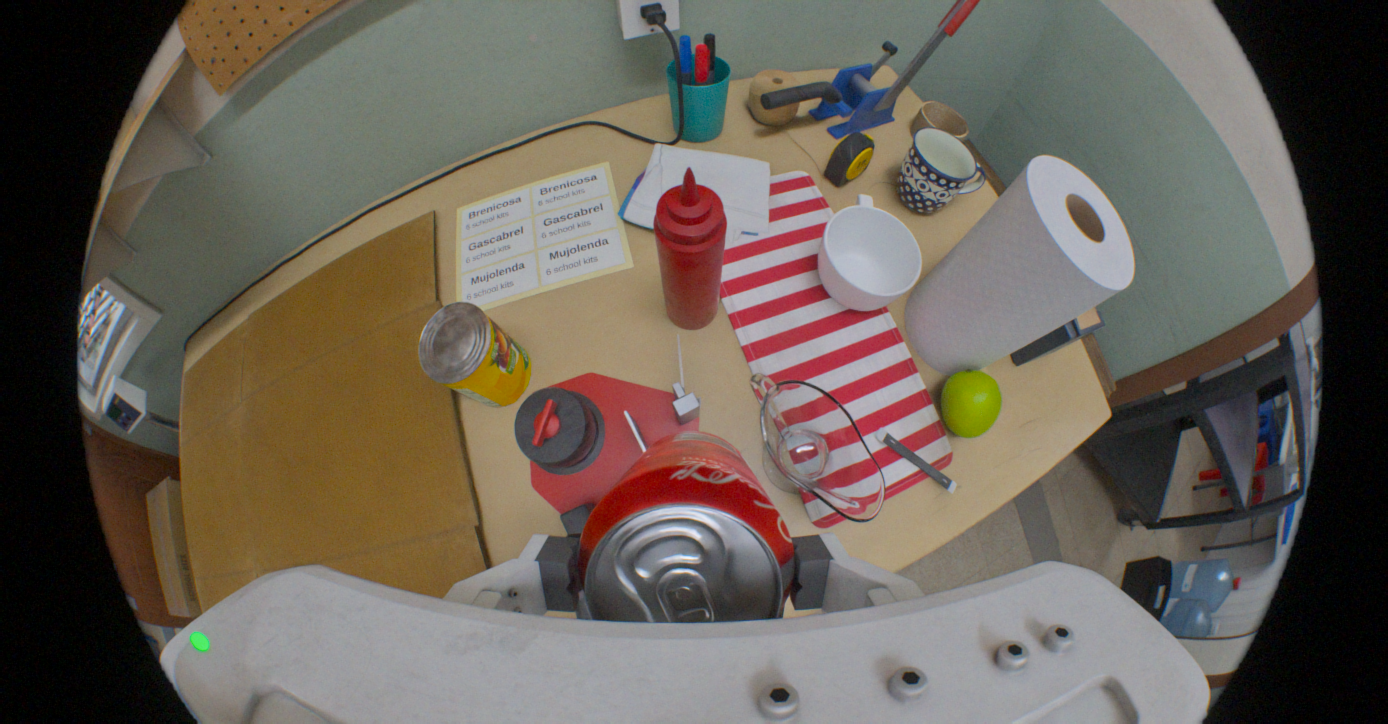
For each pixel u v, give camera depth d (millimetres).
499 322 438
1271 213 182
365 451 369
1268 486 518
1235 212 283
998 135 828
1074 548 1094
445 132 471
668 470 108
